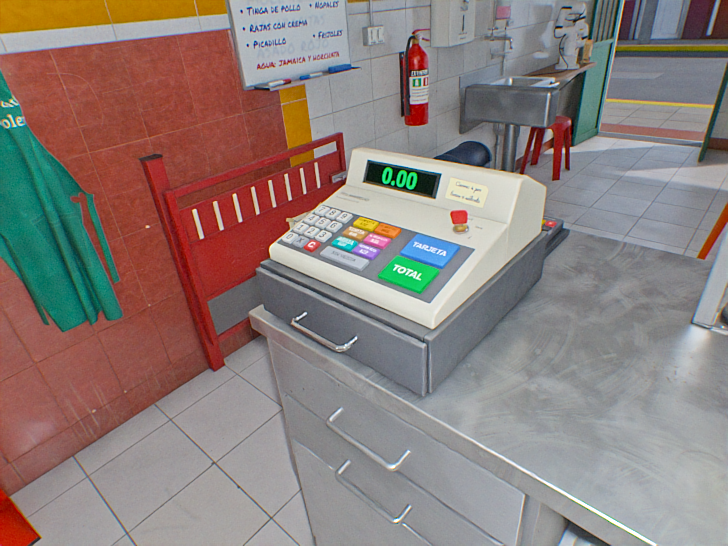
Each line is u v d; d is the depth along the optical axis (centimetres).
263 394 193.1
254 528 143.5
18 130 121.2
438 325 61.0
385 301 64.0
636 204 327.0
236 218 189.1
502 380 65.4
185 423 182.6
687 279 83.5
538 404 61.1
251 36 177.2
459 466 61.6
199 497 154.2
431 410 61.6
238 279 199.1
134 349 179.6
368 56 228.8
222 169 185.6
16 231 137.9
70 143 142.9
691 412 58.2
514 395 62.8
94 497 157.1
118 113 150.7
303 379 82.1
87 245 144.3
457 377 66.5
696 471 51.3
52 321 154.0
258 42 180.2
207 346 199.8
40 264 143.5
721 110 401.1
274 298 79.0
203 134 175.1
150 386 189.9
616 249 94.6
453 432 58.7
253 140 192.7
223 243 187.8
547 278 87.2
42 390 158.1
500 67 331.8
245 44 176.3
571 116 472.1
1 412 150.4
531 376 65.6
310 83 206.5
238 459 166.1
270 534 141.5
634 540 46.3
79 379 166.7
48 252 143.0
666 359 66.5
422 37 239.7
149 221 169.1
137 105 154.3
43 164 132.5
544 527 65.8
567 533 89.4
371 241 72.4
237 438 174.3
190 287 184.7
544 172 396.5
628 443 55.0
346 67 206.9
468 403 62.2
